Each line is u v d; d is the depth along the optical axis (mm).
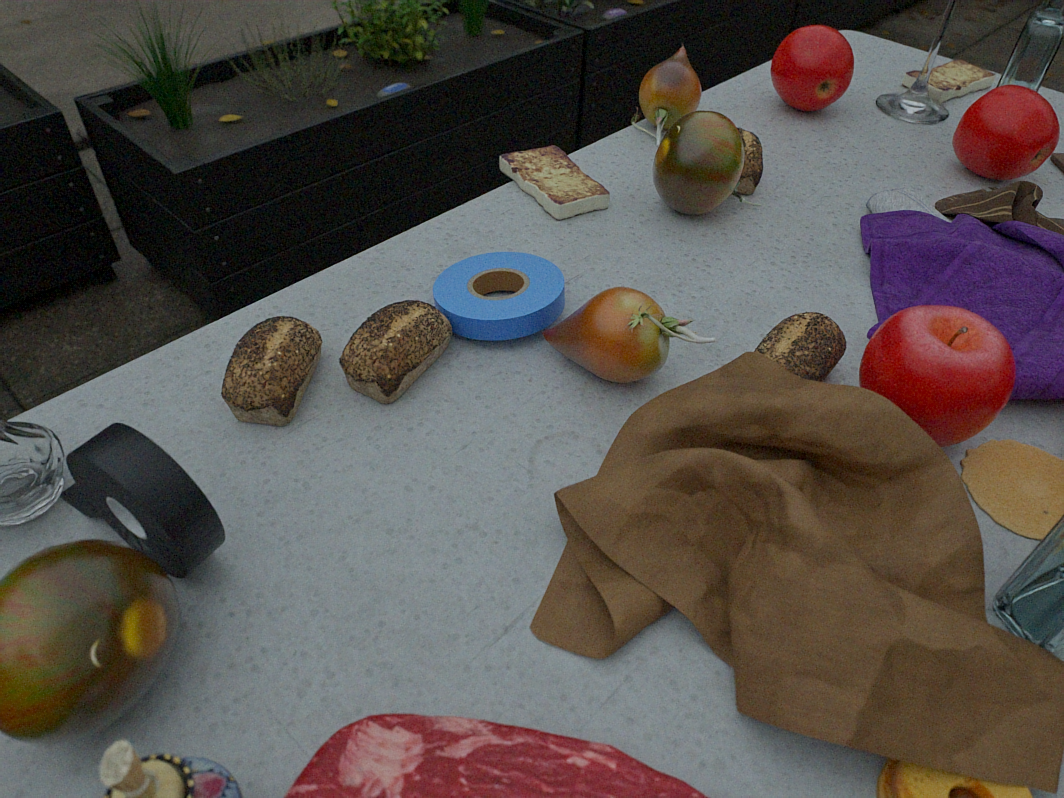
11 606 305
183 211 1423
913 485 429
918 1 3598
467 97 1775
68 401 497
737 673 362
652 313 493
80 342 1650
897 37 3221
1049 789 331
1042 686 339
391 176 1730
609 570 402
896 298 602
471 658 379
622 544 402
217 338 547
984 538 441
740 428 451
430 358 520
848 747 353
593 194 680
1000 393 438
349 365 492
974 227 637
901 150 800
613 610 377
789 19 2690
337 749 329
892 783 330
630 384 526
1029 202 646
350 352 491
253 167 1466
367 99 1716
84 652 305
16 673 296
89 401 498
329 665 374
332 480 457
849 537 428
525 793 319
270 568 412
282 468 463
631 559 398
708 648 386
